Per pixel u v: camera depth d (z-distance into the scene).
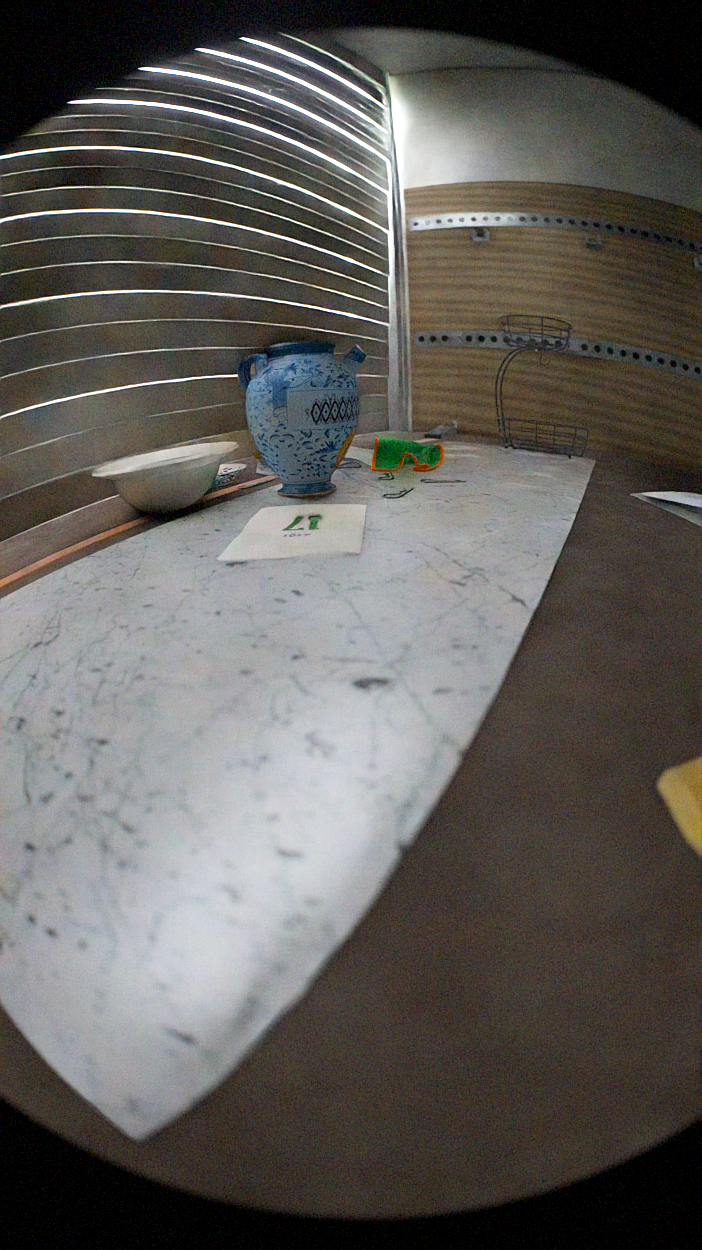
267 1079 0.070
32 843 0.135
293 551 0.427
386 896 0.135
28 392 0.551
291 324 1.091
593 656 0.262
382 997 0.100
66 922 0.106
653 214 0.762
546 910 0.123
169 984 0.095
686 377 1.092
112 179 0.397
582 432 1.409
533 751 0.195
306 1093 0.066
